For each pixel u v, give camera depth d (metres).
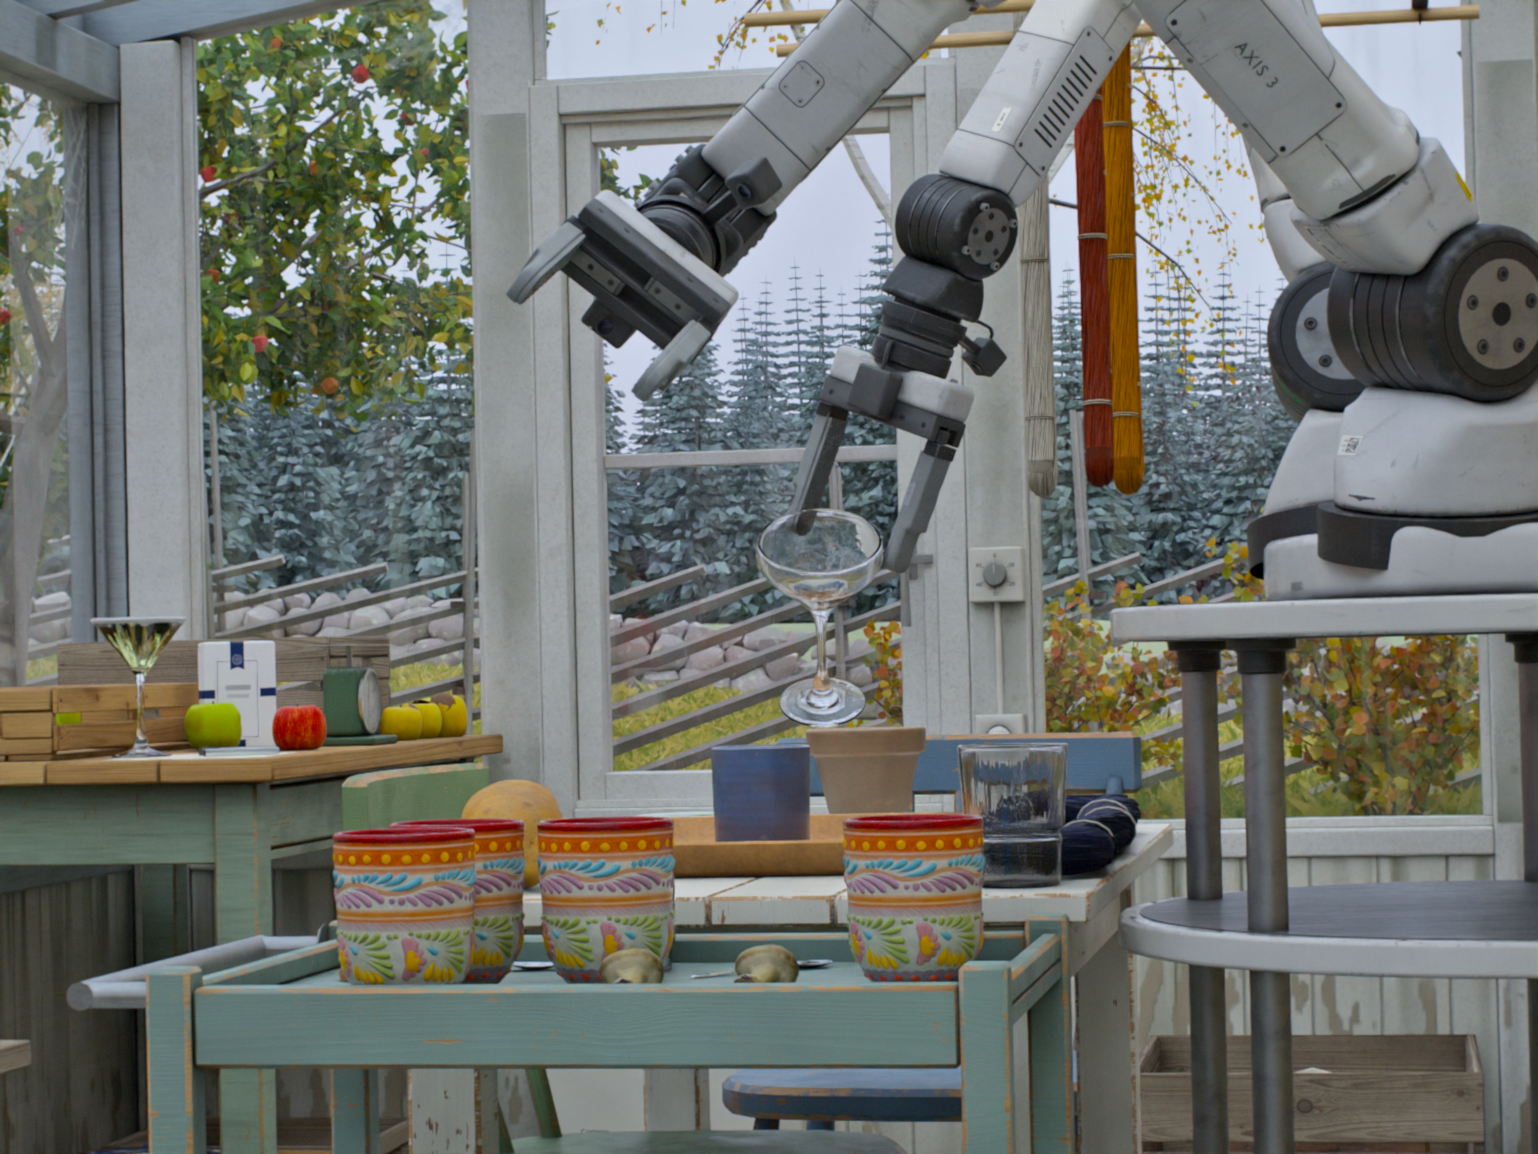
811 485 2.703
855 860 2.080
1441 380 2.265
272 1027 2.016
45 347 12.973
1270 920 2.301
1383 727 13.224
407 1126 4.925
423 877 2.038
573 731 5.100
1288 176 2.233
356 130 12.893
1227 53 2.190
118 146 5.244
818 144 2.222
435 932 2.041
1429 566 2.254
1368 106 2.214
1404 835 4.857
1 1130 4.714
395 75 12.856
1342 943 2.232
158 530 5.216
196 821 4.105
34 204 12.278
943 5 2.176
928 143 5.003
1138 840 2.965
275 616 36.407
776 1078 3.368
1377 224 2.229
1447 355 2.251
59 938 4.937
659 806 5.077
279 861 5.165
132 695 4.385
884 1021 1.949
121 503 5.229
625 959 2.063
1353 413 2.348
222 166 12.165
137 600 5.220
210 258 13.434
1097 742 3.626
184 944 5.111
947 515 4.987
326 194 14.686
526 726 5.102
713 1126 4.964
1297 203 2.263
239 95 11.997
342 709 4.558
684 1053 1.970
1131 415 4.669
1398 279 2.274
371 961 2.040
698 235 2.175
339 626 36.212
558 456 5.097
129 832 4.121
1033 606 4.995
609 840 2.112
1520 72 4.852
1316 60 2.195
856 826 2.078
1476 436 2.259
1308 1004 4.885
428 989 2.001
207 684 4.544
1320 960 2.241
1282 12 2.182
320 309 13.157
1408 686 13.783
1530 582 2.258
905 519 2.647
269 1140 4.096
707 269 2.160
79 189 5.237
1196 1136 2.603
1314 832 4.880
